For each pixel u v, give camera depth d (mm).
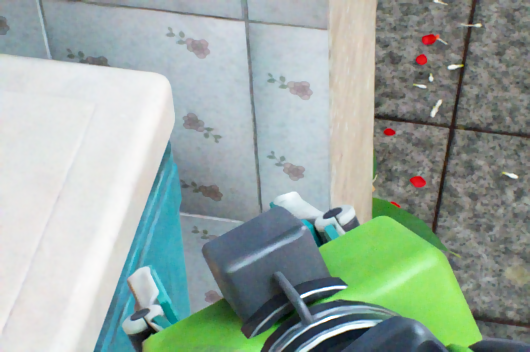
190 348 449
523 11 1995
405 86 1907
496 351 388
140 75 919
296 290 441
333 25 1012
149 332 552
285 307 435
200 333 458
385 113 1876
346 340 411
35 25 1053
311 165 1104
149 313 555
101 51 1059
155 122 900
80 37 1053
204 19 1012
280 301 438
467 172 1800
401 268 436
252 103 1068
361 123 1267
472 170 1802
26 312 796
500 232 1733
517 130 1845
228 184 1143
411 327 394
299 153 1096
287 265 444
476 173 1798
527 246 1717
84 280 811
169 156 942
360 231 480
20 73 925
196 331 461
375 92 1902
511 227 1738
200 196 1162
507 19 1986
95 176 862
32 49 1073
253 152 1108
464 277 1690
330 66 1025
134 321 554
